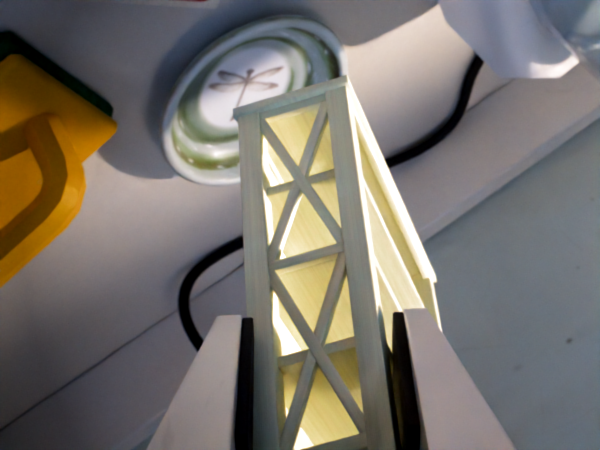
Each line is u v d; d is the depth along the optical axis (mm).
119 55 465
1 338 542
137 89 484
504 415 577
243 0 486
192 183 550
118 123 491
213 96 504
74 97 441
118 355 604
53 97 432
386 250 246
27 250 418
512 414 577
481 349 597
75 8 435
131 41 463
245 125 238
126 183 521
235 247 600
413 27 572
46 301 544
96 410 590
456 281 618
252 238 218
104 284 562
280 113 239
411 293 260
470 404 177
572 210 632
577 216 629
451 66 617
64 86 436
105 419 587
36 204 417
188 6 439
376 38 560
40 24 430
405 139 639
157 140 514
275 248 215
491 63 523
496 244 627
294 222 234
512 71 521
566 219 629
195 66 464
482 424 172
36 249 420
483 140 644
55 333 565
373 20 549
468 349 598
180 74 494
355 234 212
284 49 510
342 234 213
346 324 229
